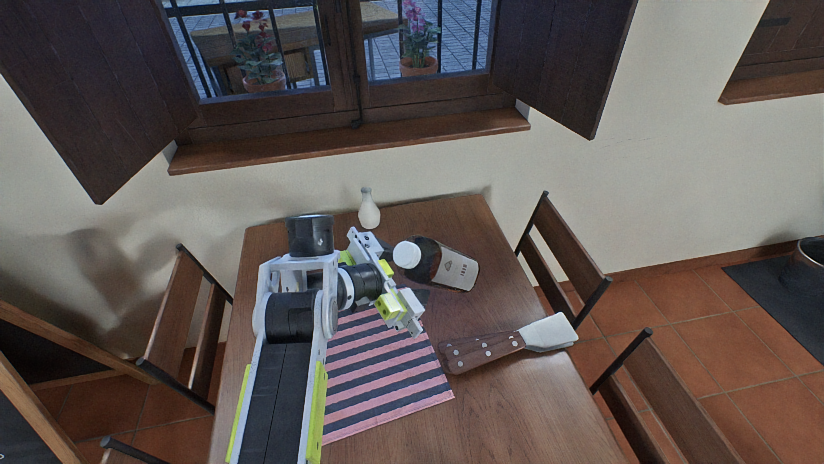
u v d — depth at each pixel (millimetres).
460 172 1369
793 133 1555
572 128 1017
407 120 1301
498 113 1318
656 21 1145
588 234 1725
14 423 1078
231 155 1172
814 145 1625
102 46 827
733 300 1913
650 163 1514
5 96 956
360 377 883
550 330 929
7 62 656
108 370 1471
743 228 1921
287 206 1325
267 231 1253
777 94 1366
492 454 761
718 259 2047
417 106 1284
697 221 1813
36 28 697
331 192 1322
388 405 836
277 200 1302
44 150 1056
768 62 1441
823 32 1370
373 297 565
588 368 1679
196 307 1560
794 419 1504
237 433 345
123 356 1670
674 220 1776
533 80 1085
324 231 498
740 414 1523
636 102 1317
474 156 1336
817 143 1620
